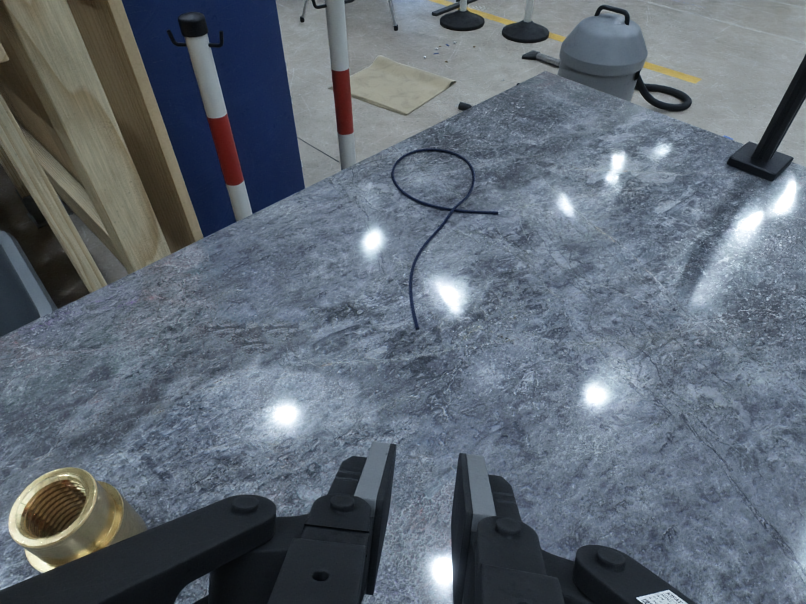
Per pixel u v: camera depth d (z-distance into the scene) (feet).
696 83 9.034
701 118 8.195
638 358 1.636
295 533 0.350
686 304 1.790
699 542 1.258
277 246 2.024
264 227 2.106
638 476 1.373
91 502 1.075
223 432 1.476
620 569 0.318
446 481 1.370
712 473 1.376
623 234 2.049
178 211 3.185
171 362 1.647
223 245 2.032
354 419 1.500
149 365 1.640
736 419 1.485
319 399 1.547
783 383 1.566
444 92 8.916
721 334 1.698
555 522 1.295
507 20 11.197
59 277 5.893
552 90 2.905
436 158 2.442
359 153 7.612
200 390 1.574
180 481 1.379
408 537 1.275
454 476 1.379
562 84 2.955
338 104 4.204
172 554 0.289
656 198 2.207
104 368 1.634
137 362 1.649
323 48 10.281
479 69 9.529
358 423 1.491
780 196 2.206
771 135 2.262
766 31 10.604
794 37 10.373
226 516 0.332
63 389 1.582
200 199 4.594
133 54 2.477
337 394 1.558
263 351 1.673
